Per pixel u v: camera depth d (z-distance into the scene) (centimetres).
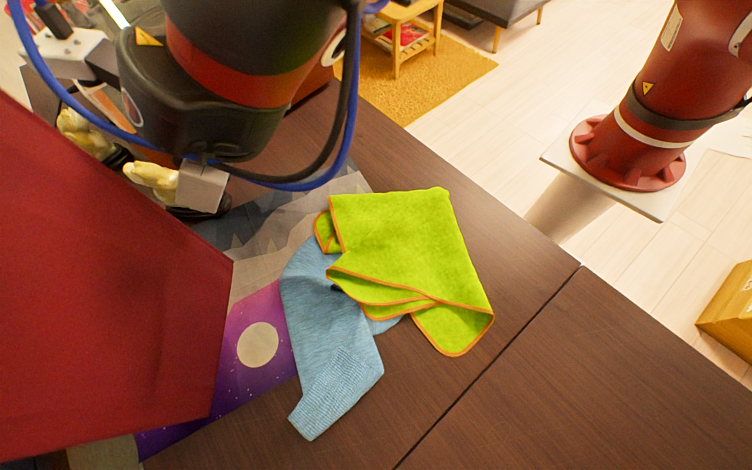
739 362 98.0
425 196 30.7
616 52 181.6
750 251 115.8
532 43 192.1
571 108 160.9
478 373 24.6
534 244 29.9
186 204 25.2
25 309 12.5
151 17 38.7
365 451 22.6
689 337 102.7
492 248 30.0
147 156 31.8
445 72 180.6
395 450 22.5
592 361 24.4
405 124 162.3
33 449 12.4
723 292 106.0
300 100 43.6
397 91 175.2
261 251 31.6
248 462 22.7
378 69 186.5
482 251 29.9
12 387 11.8
